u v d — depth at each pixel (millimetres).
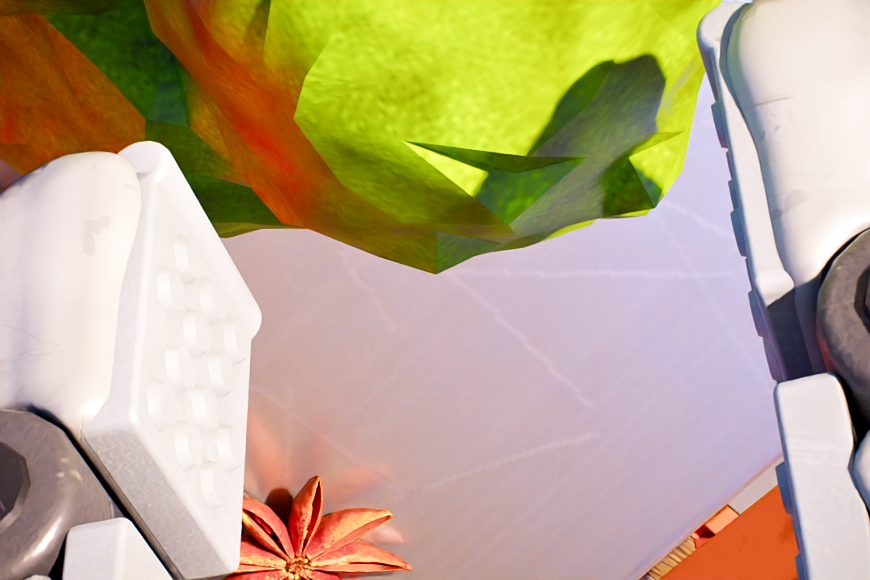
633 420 338
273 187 177
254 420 335
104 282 142
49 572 132
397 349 330
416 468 340
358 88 153
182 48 165
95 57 184
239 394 155
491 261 324
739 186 134
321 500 332
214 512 146
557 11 149
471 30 149
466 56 150
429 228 164
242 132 168
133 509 143
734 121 137
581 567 350
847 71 135
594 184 164
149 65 184
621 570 351
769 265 129
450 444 339
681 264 326
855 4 139
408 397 334
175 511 143
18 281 144
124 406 137
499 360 332
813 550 118
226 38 156
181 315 147
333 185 164
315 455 339
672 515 346
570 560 350
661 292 328
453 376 333
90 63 184
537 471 342
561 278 326
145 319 141
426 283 325
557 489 343
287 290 325
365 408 335
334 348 330
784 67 136
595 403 336
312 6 150
